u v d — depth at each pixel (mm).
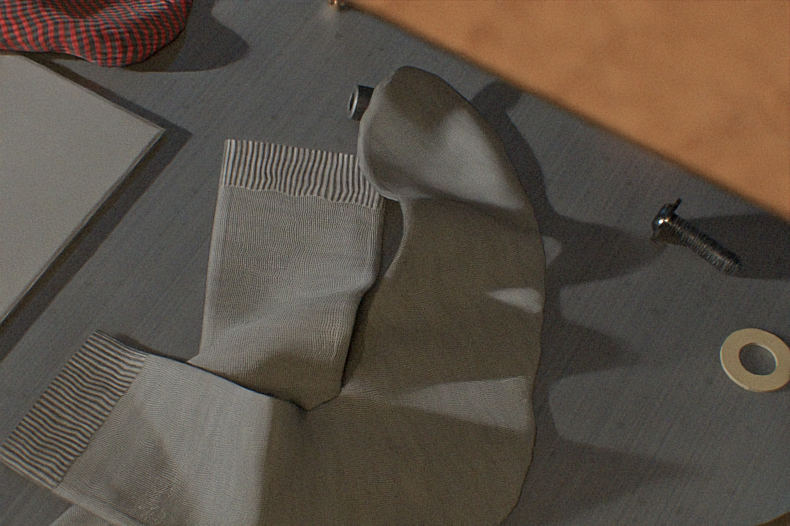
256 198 714
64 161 712
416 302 696
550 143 751
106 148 718
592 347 699
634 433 681
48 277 686
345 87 754
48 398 653
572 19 78
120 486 637
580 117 83
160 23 749
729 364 700
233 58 755
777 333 713
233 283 691
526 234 716
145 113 734
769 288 725
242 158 724
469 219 704
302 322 659
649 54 78
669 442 680
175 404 651
